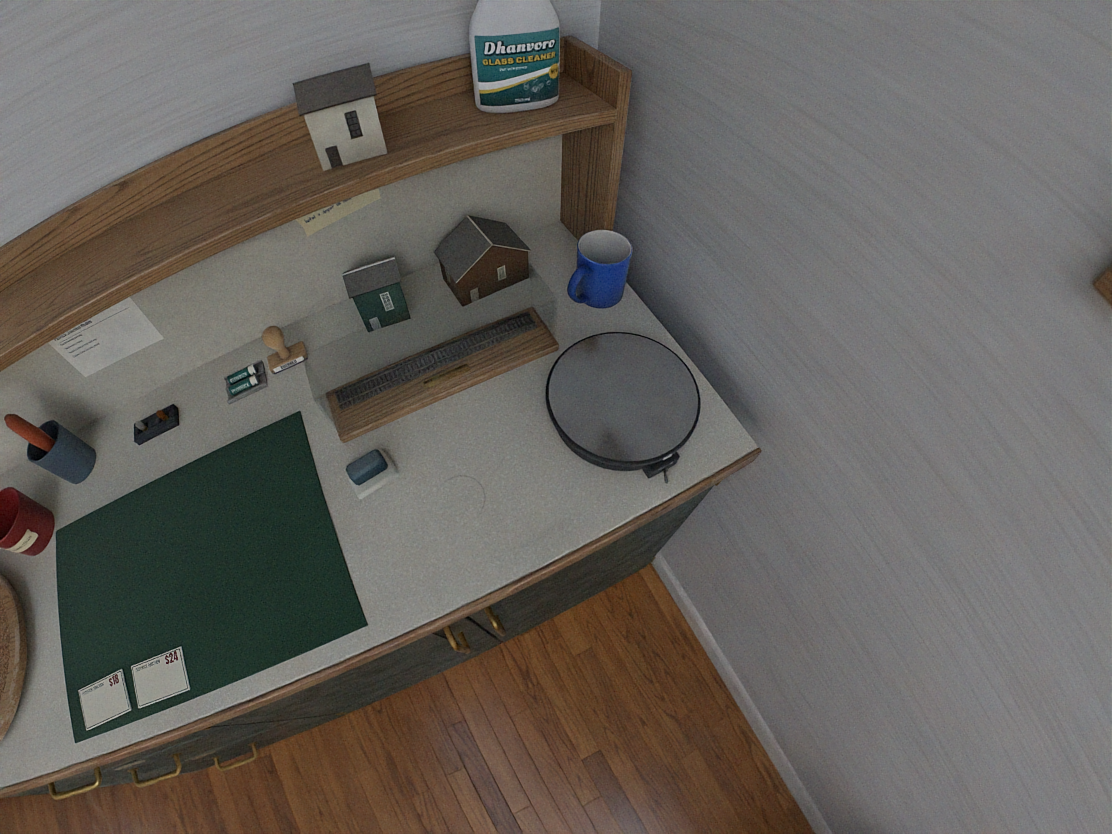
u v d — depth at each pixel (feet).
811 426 1.904
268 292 2.176
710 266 2.092
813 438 1.920
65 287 1.337
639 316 2.409
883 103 1.035
